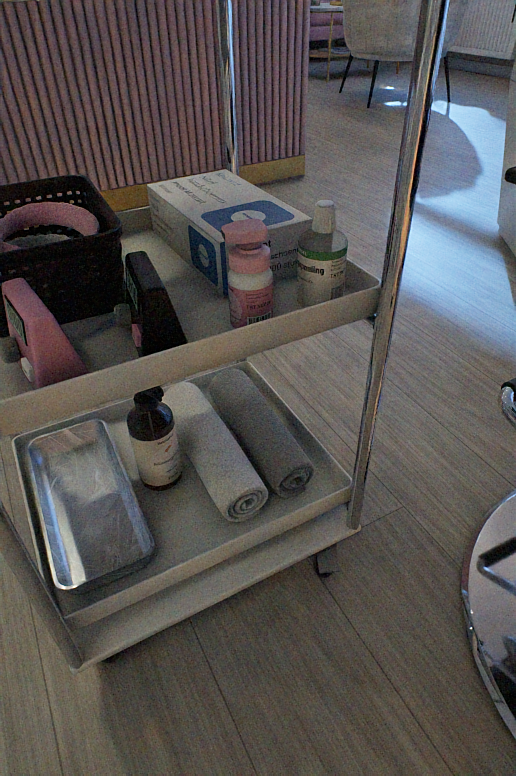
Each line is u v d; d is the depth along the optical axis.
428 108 0.377
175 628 0.701
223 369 0.880
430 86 0.367
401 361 1.156
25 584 0.460
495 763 0.576
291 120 1.981
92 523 0.673
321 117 2.972
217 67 1.753
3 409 0.373
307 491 0.708
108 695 0.638
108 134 1.714
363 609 0.716
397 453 0.941
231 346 0.442
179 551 0.639
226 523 0.670
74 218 0.556
